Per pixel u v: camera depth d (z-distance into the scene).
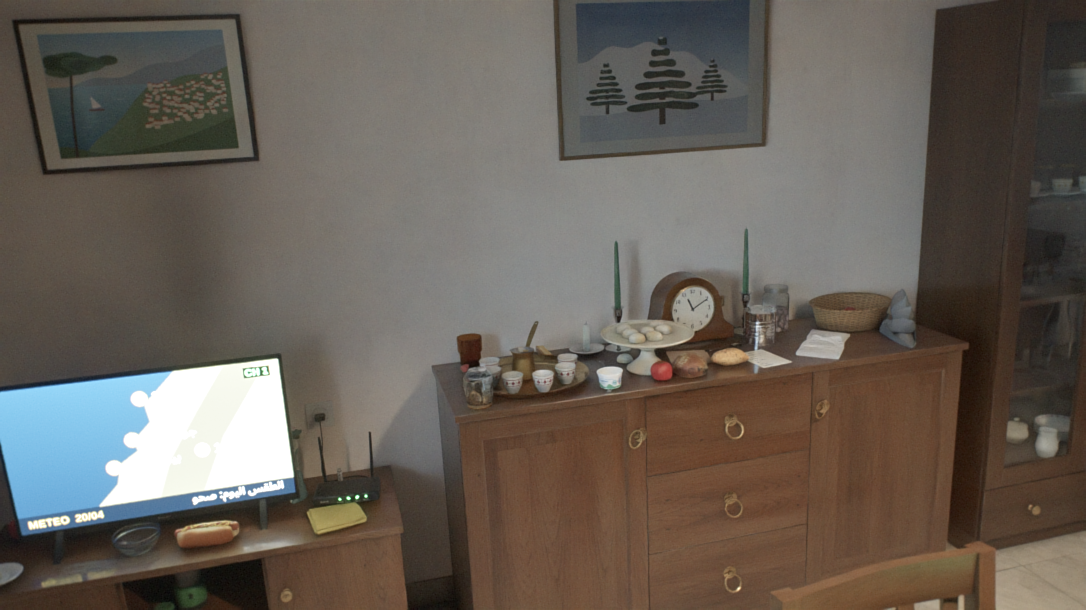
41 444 2.189
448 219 2.587
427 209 2.563
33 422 2.172
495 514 2.343
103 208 2.324
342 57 2.398
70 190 2.292
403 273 2.589
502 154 2.585
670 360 2.589
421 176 2.535
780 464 2.555
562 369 2.393
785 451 2.549
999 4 2.585
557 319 2.760
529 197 2.639
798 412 2.528
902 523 2.740
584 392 2.355
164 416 2.256
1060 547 3.020
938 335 2.711
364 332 2.599
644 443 2.411
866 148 2.919
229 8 2.292
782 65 2.763
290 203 2.453
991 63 2.641
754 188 2.840
